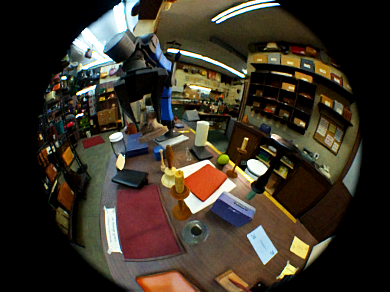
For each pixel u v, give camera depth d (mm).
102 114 2100
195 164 447
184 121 2363
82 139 1728
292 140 1036
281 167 1075
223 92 4603
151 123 192
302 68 401
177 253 118
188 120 2201
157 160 421
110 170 300
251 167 969
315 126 619
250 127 1420
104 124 2321
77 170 780
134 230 139
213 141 2811
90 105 1654
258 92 1337
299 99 759
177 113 3673
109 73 1635
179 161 451
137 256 75
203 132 550
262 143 1338
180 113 3739
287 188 877
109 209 162
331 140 361
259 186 236
